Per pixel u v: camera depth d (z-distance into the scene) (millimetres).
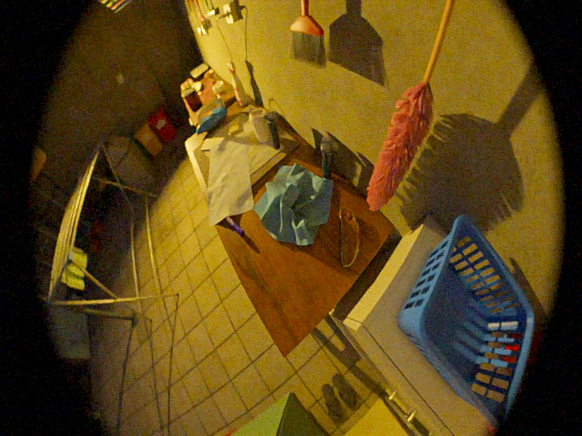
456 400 169
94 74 1010
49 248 923
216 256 1376
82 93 974
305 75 493
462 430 129
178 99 2341
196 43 1394
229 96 1096
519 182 128
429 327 258
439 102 216
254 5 430
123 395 766
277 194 594
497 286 221
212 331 1104
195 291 1255
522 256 146
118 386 800
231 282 1265
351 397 807
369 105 368
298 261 526
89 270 1479
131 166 1559
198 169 777
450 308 261
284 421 545
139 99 1799
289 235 563
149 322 1141
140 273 1376
